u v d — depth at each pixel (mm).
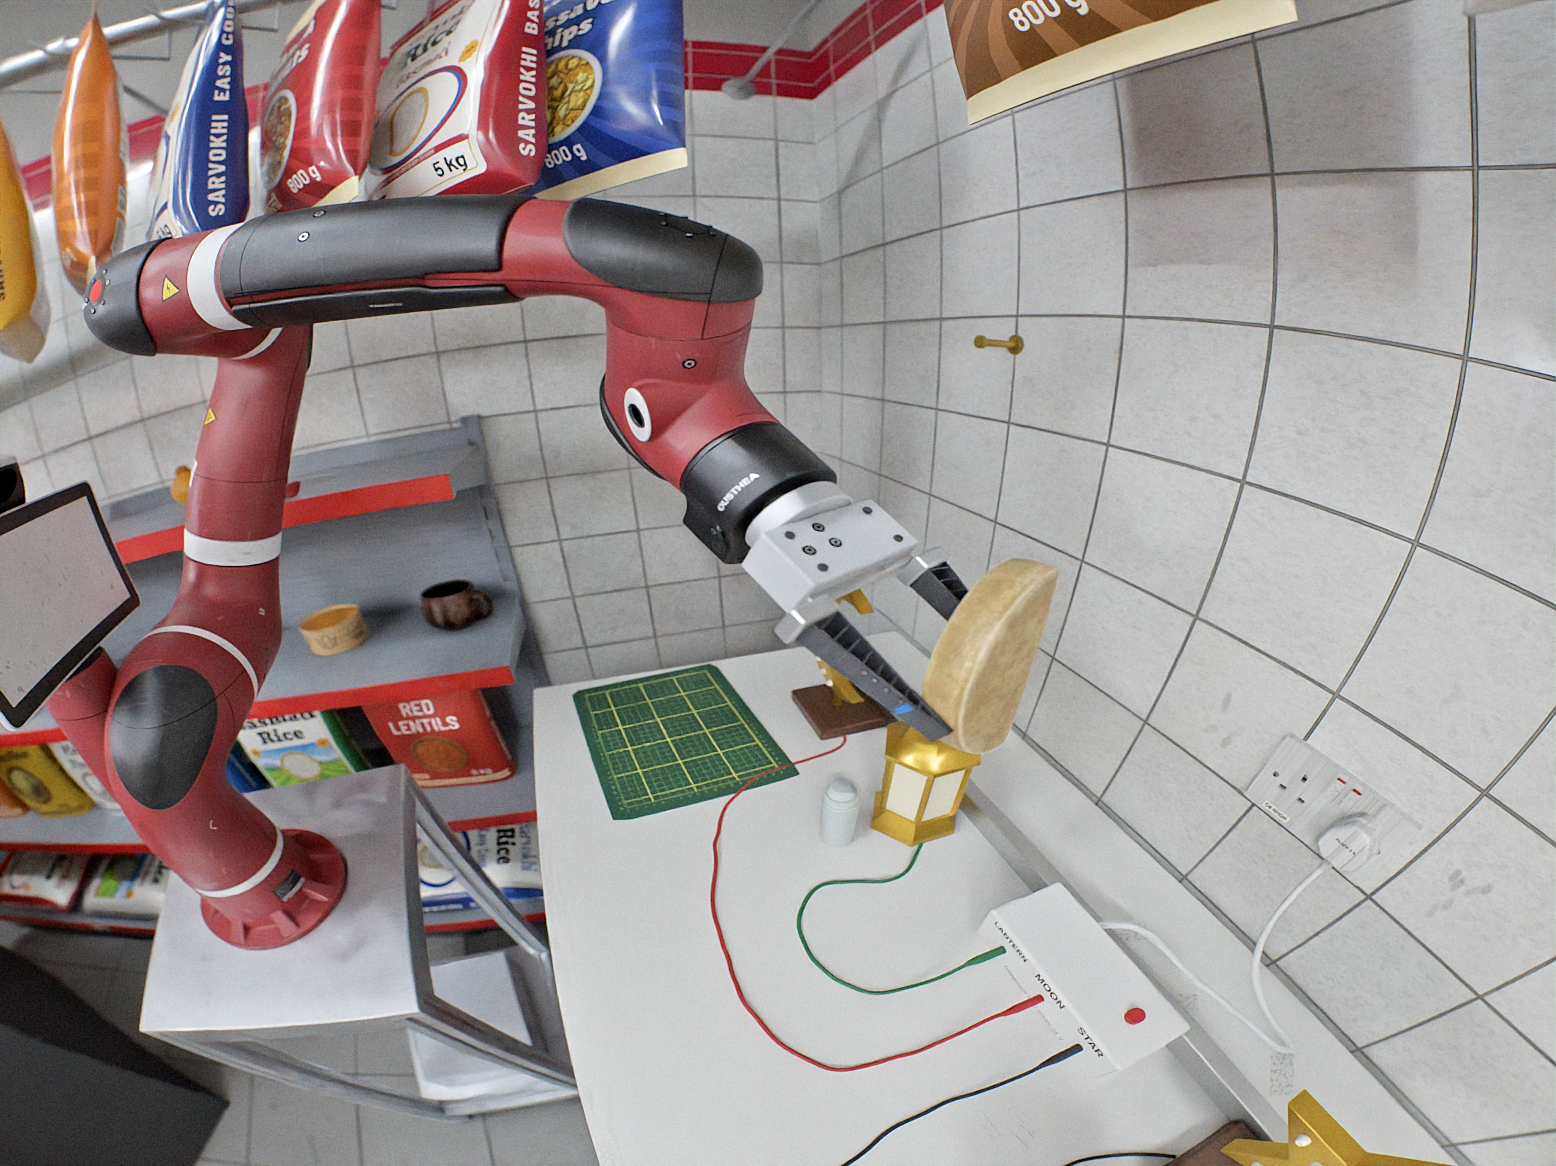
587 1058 328
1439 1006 163
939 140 512
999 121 415
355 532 918
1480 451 178
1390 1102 147
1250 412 338
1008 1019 349
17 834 648
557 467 1002
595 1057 330
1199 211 292
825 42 585
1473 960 155
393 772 695
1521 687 170
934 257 628
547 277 242
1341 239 203
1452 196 115
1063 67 169
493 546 1002
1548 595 151
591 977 407
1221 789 422
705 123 704
